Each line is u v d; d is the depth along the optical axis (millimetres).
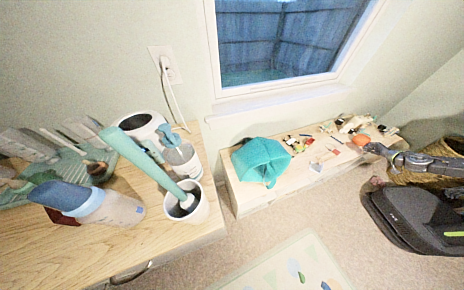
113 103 406
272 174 614
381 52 665
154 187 328
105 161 382
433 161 469
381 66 753
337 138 850
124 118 326
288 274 800
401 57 756
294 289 756
